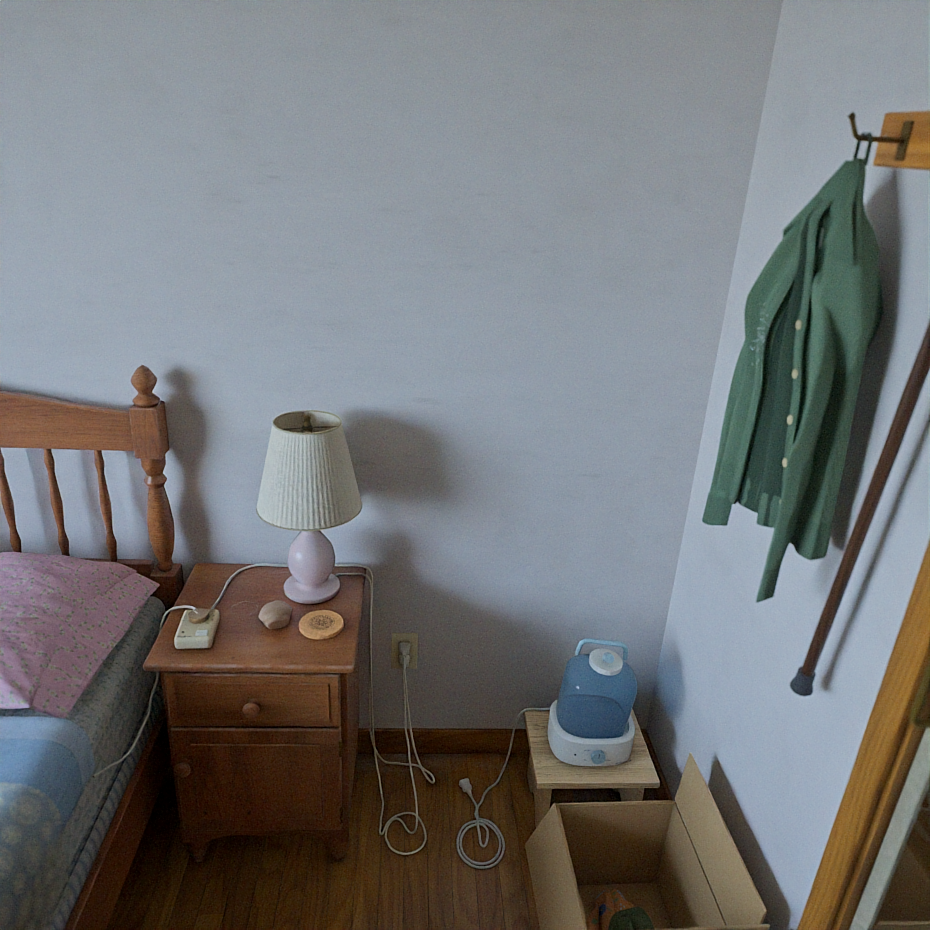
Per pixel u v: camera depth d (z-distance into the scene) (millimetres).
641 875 1808
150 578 1816
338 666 1544
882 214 1145
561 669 2092
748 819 1532
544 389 1768
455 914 1724
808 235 1107
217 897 1730
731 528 1653
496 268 1652
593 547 1944
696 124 1558
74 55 1447
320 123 1519
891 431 1015
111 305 1637
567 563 1958
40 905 1159
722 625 1686
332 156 1544
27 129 1493
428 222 1606
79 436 1684
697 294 1699
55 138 1502
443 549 1921
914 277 1068
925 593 1005
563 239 1635
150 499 1746
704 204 1623
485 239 1626
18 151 1507
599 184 1595
